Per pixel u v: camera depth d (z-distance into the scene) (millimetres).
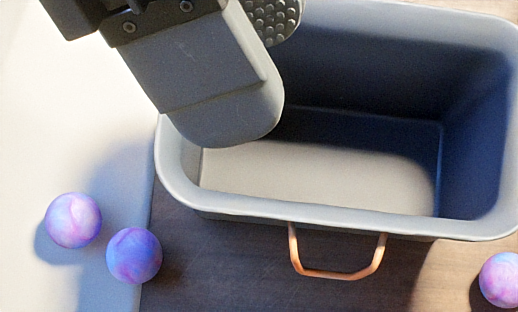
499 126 692
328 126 795
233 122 380
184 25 356
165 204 778
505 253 761
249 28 363
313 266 775
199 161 779
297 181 785
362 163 791
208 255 772
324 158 790
